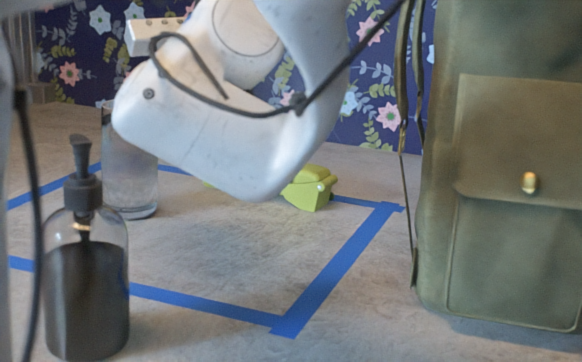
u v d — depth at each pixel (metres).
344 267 0.828
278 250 0.864
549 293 0.659
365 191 1.073
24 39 1.456
